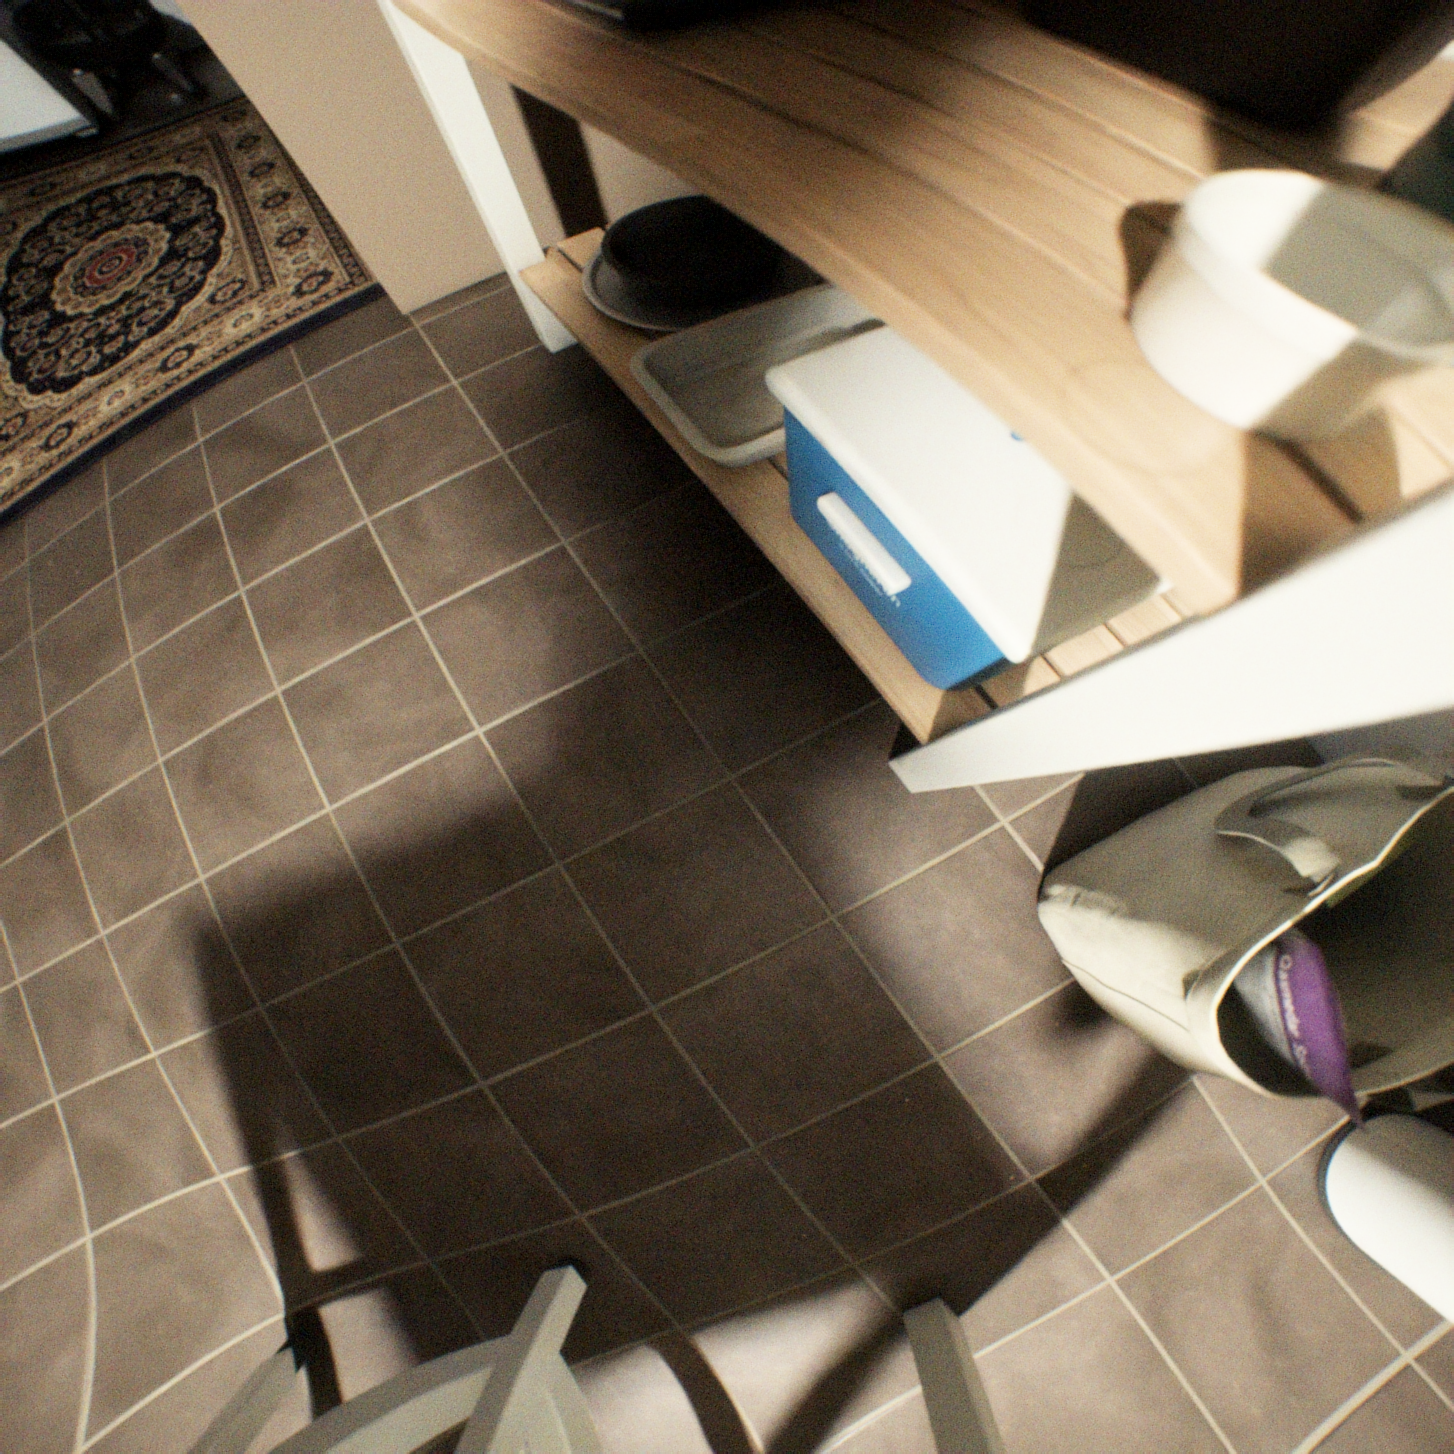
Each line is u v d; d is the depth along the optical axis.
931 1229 0.455
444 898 0.573
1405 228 0.116
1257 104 0.196
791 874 0.563
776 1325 0.429
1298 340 0.110
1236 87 0.197
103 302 0.938
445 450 0.731
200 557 0.712
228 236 0.960
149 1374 0.437
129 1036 0.537
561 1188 0.485
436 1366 0.344
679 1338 0.428
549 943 0.556
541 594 0.662
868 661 0.464
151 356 0.852
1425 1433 0.383
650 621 0.645
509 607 0.660
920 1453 0.389
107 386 0.842
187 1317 0.447
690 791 0.591
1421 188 0.125
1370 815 0.314
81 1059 0.528
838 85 0.216
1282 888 0.302
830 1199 0.471
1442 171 0.122
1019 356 0.157
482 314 0.805
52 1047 0.533
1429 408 0.148
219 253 0.941
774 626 0.635
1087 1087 0.487
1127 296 0.164
